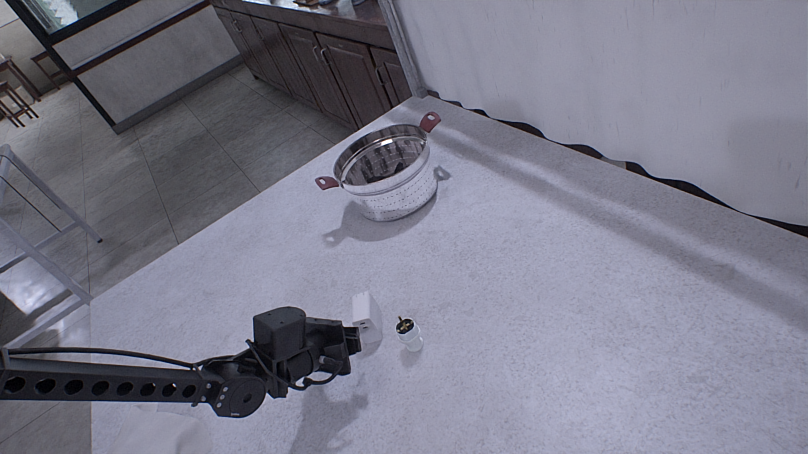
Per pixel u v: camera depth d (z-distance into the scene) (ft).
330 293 3.495
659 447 2.055
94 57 16.328
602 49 2.962
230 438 2.877
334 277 3.608
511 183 3.673
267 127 13.052
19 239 7.566
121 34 16.486
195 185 11.955
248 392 2.226
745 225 2.689
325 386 2.906
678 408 2.138
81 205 13.723
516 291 2.915
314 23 8.512
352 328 2.759
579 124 3.599
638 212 3.026
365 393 2.769
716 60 2.426
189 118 16.057
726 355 2.228
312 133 11.742
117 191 13.529
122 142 16.751
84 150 17.687
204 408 3.122
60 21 16.781
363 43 7.278
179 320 3.903
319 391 2.895
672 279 2.606
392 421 2.581
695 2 2.364
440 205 3.785
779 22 2.059
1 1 27.267
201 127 14.969
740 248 2.598
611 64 2.983
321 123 11.984
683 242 2.751
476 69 4.223
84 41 16.062
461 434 2.397
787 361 2.122
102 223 12.275
